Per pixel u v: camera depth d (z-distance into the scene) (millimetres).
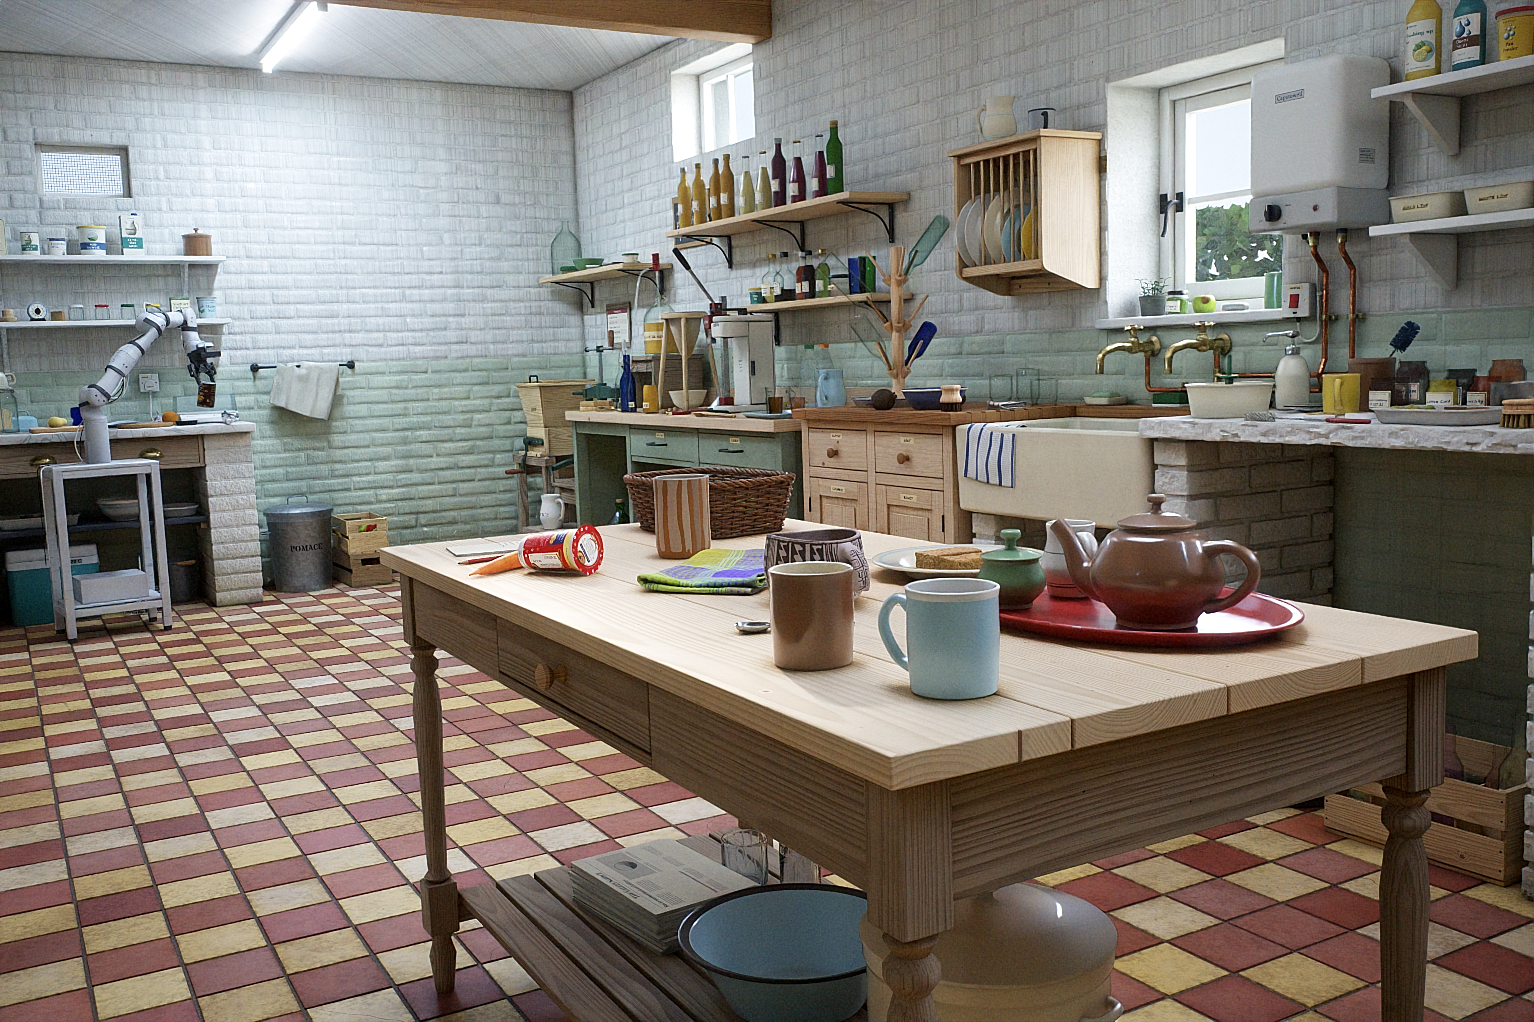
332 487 7131
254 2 5573
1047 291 4352
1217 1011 2204
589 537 1926
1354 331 3391
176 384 6718
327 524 6841
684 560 2036
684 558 2050
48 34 5969
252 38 6166
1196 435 3148
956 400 4023
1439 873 2736
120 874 2987
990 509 3856
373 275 7150
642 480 2350
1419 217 3053
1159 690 1172
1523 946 2398
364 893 2833
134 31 5969
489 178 7414
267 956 2539
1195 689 1171
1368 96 3214
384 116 7109
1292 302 3533
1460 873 2732
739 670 1303
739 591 1714
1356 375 3135
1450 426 2633
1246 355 3722
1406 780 1375
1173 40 3847
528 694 1802
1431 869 2758
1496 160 3068
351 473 7174
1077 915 1501
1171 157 4187
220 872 2984
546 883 2399
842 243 5390
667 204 6697
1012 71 4440
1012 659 1309
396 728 4139
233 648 5429
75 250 6450
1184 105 4138
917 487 4170
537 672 1664
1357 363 3241
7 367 6332
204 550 6635
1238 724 1243
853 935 2011
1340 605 3527
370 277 7140
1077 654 1321
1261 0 3581
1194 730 1215
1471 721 3240
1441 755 1387
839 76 5306
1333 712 1309
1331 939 2454
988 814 1103
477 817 3283
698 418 5244
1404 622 1415
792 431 4798
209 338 6774
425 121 7217
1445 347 3213
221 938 2627
